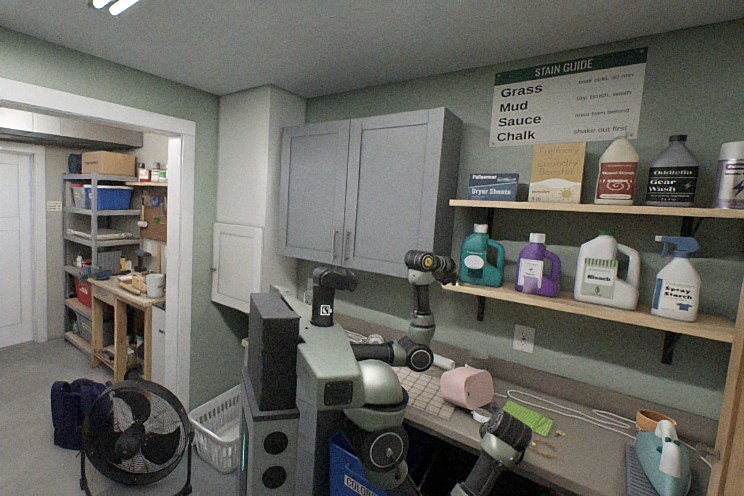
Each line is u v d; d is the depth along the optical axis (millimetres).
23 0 1179
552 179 1320
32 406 2658
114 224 4026
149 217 3458
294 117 2129
